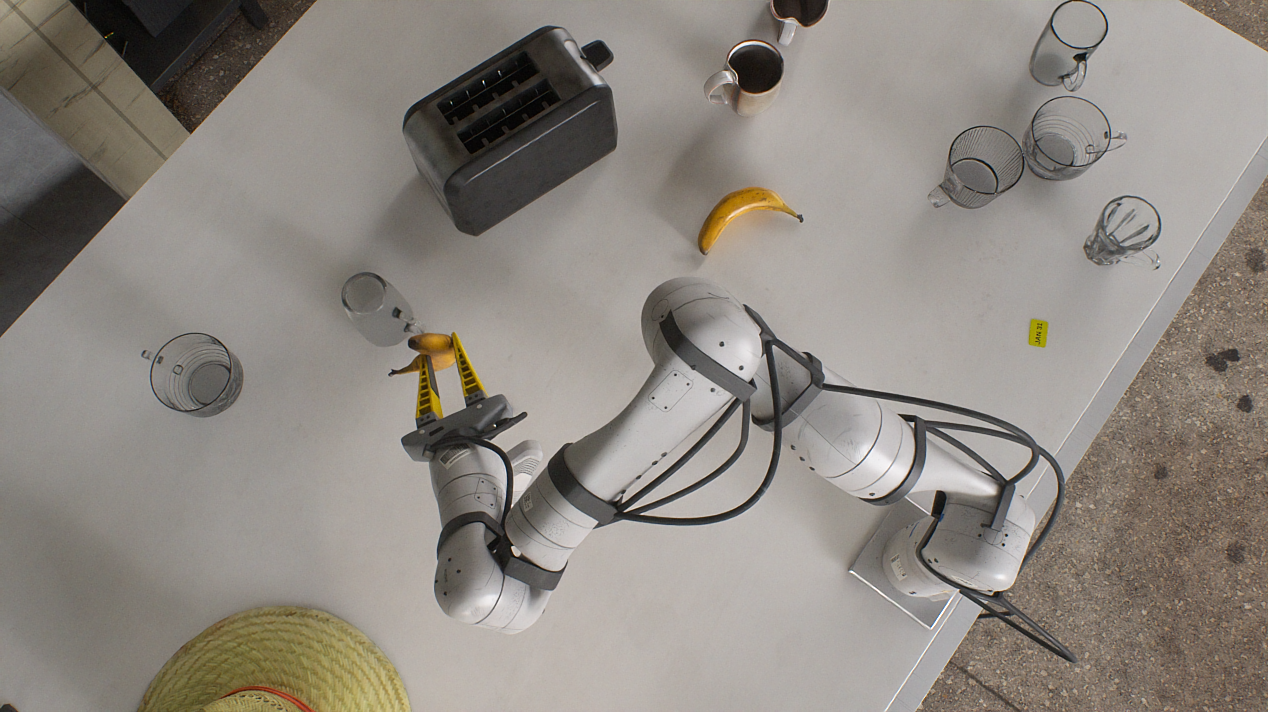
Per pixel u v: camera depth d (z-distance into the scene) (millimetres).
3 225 1628
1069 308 1504
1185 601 2133
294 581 1427
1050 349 1489
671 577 1417
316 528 1445
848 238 1539
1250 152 1561
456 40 1640
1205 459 2207
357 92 1619
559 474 938
